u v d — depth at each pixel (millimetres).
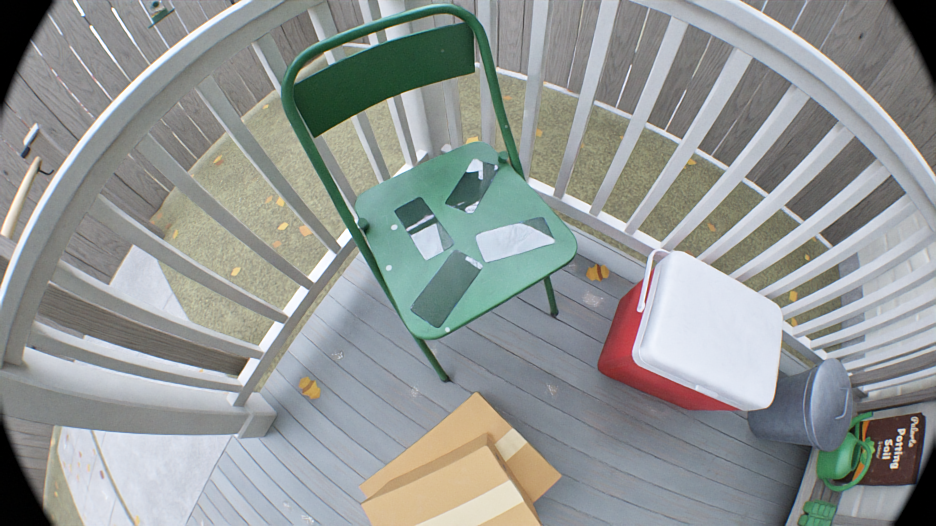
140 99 218
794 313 608
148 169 1125
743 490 623
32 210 456
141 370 372
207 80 315
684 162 553
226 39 299
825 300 489
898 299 473
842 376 456
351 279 1052
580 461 762
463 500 409
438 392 877
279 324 779
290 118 415
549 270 544
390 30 626
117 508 524
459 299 527
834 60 448
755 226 535
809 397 475
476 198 619
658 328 578
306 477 751
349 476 760
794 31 505
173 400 466
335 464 776
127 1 479
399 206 620
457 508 403
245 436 706
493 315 976
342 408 857
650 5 333
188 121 1239
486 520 391
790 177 401
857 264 802
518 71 1518
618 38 1050
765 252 583
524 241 571
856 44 322
